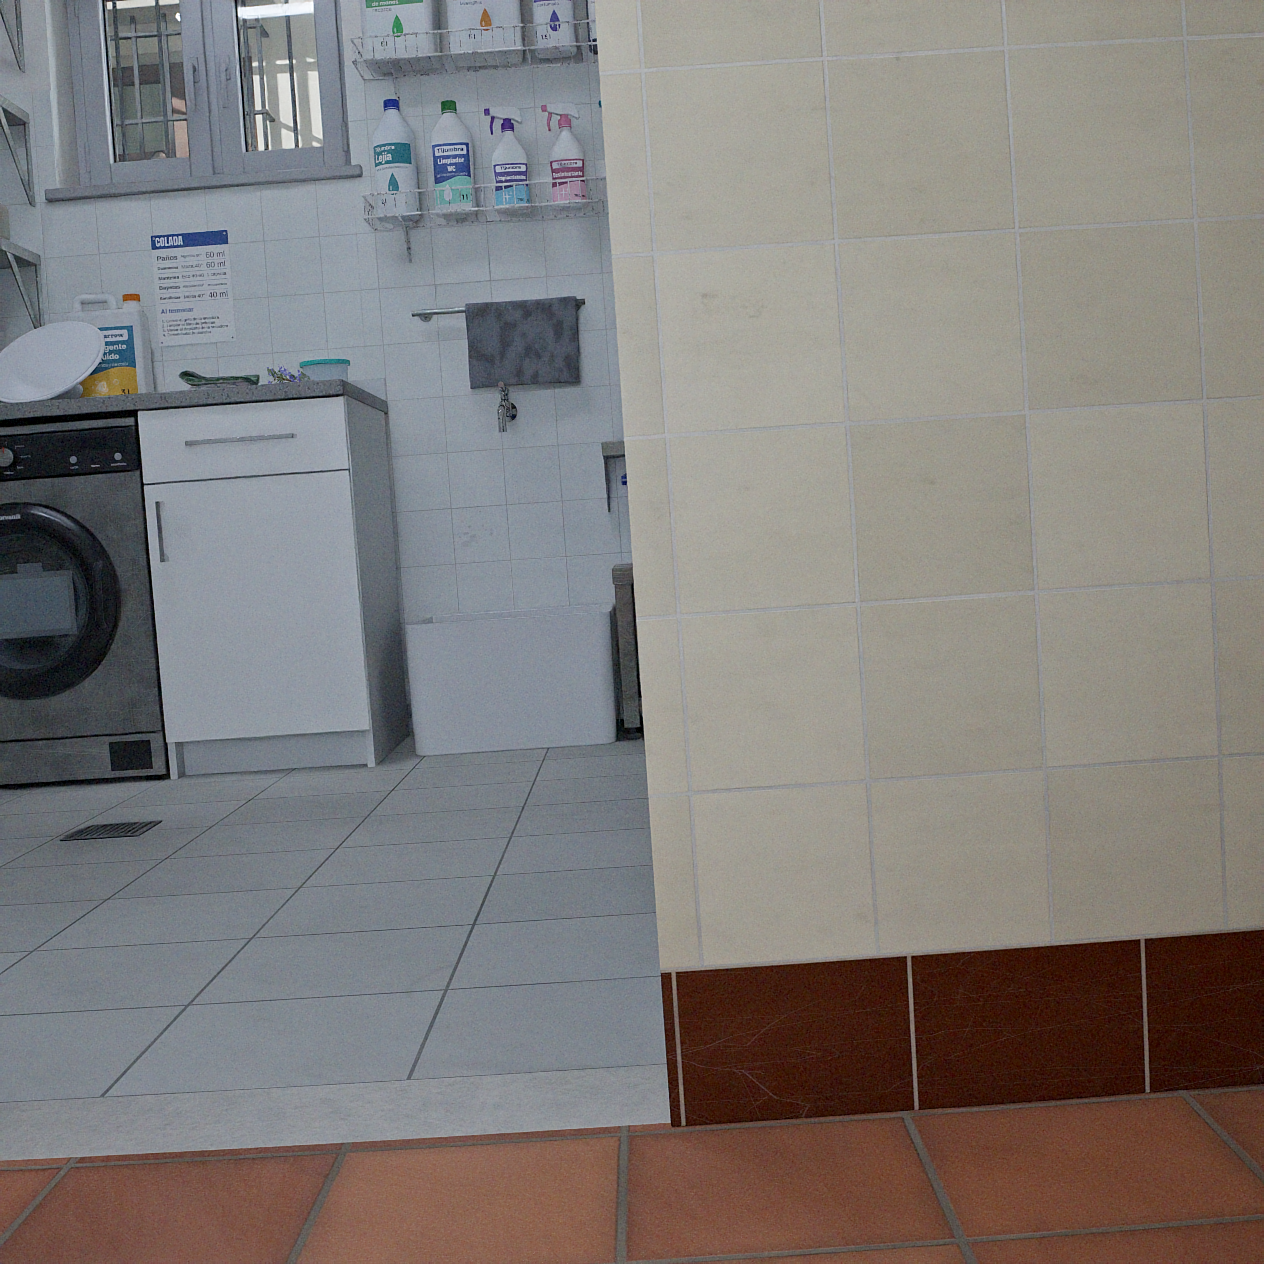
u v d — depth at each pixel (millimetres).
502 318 4136
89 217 4191
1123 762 1320
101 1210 1238
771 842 1325
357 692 3648
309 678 3645
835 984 1331
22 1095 1523
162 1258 1145
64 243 4196
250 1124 1410
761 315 1294
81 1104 1488
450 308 4151
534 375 4148
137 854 2762
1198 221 1288
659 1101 1404
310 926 2149
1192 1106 1301
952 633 1312
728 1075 1337
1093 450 1301
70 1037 1705
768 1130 1319
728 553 1307
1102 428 1300
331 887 2390
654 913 2096
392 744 3941
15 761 3665
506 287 4203
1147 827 1323
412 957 1953
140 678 3649
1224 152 1284
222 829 2961
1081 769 1320
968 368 1296
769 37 1278
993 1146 1251
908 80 1280
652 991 1742
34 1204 1256
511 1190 1231
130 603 3636
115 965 2003
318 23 4303
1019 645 1313
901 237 1289
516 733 3786
